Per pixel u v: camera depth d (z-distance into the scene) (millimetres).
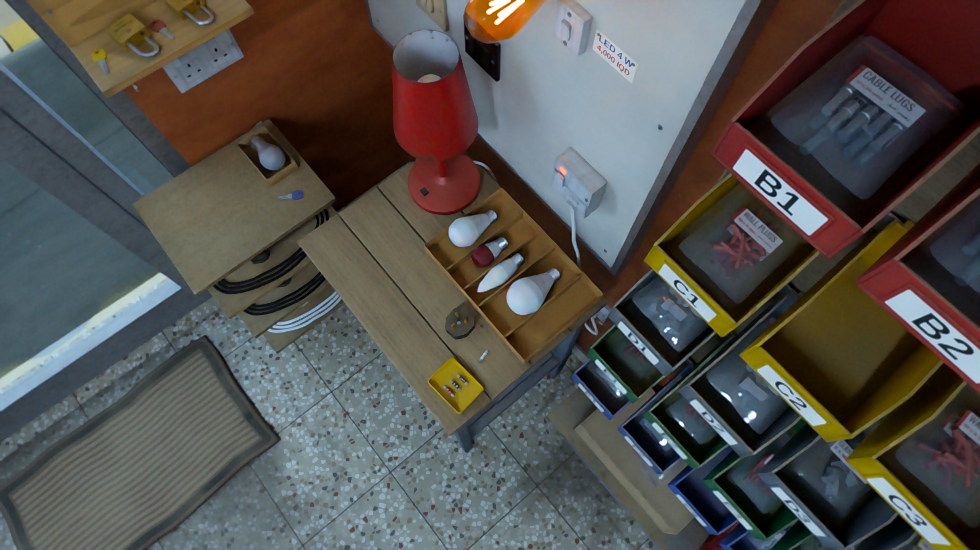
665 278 583
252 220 1323
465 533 1661
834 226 368
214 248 1299
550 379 1818
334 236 1199
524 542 1652
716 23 574
